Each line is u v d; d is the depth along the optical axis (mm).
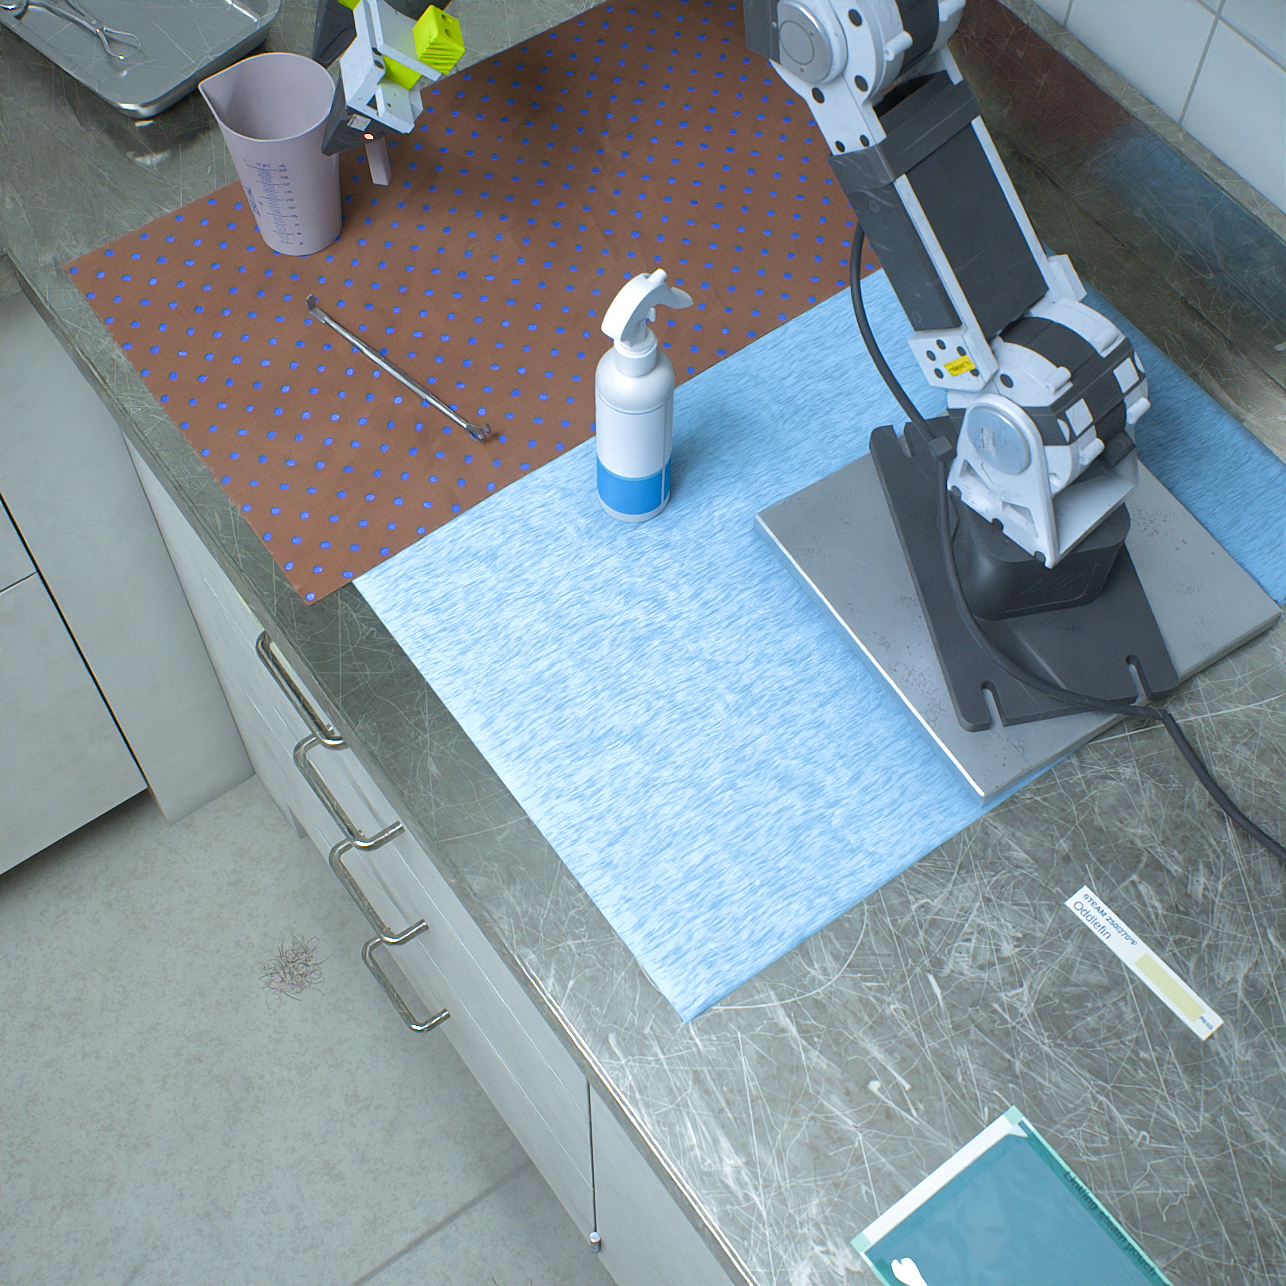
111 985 1914
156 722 1835
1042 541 991
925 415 1169
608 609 1096
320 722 1175
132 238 1237
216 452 1150
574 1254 1782
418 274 1223
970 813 1031
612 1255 1587
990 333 942
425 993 1746
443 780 1039
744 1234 916
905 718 1061
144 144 1281
